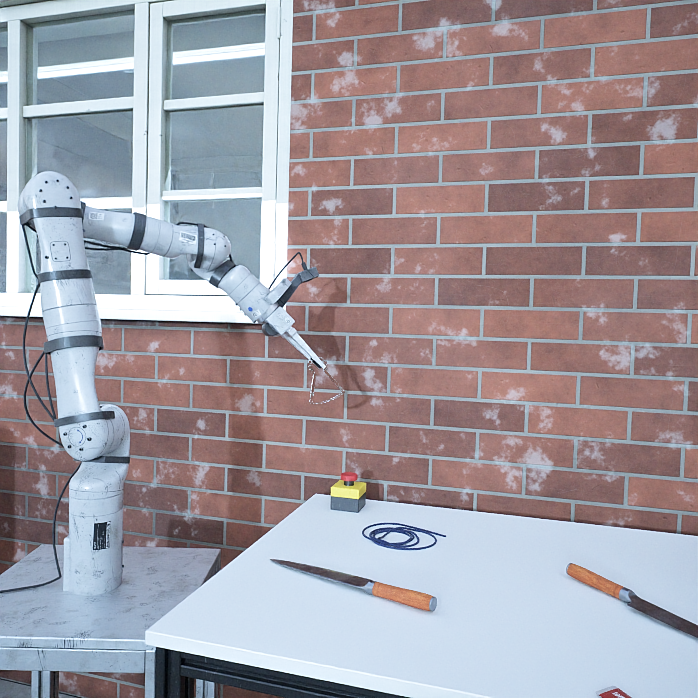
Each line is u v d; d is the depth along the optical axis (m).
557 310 1.410
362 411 1.549
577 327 1.400
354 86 1.528
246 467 1.645
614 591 0.972
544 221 1.412
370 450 1.547
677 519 1.354
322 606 0.922
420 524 1.314
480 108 1.444
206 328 1.666
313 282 1.575
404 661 0.778
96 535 1.063
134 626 0.962
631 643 0.838
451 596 0.968
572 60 1.384
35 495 1.845
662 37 1.332
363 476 1.554
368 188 1.526
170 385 1.703
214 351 1.661
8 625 0.954
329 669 0.762
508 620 0.894
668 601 0.972
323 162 1.557
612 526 1.392
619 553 1.176
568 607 0.942
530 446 1.437
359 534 1.241
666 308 1.347
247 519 1.649
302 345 1.308
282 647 0.803
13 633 0.931
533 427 1.434
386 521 1.328
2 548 1.887
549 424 1.423
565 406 1.412
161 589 1.096
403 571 1.061
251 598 0.942
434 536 1.230
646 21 1.340
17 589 1.073
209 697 1.272
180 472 1.703
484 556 1.141
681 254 1.335
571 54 1.385
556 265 1.408
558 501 1.423
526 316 1.430
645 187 1.351
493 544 1.206
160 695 0.844
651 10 1.336
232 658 0.799
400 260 1.510
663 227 1.343
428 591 0.984
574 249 1.396
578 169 1.388
